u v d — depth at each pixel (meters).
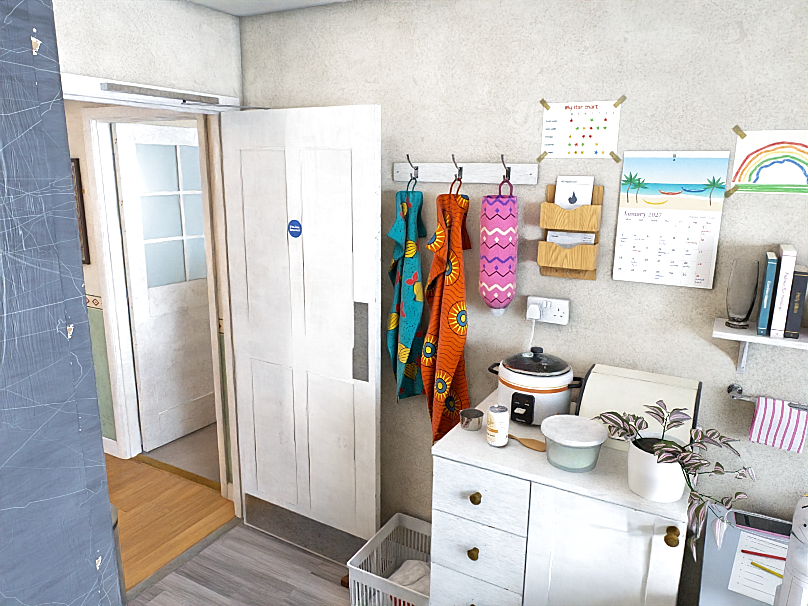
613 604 1.585
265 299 2.578
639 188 1.886
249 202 2.518
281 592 2.489
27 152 0.337
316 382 2.517
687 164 1.807
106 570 0.419
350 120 2.181
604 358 2.052
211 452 3.691
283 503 2.766
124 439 3.568
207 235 2.871
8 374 0.342
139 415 3.628
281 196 2.421
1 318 0.335
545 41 1.946
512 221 2.003
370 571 2.563
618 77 1.860
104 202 3.265
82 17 1.953
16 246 0.338
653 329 1.954
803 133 1.655
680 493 1.486
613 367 1.952
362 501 2.511
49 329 0.360
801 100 1.644
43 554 0.374
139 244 3.435
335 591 2.499
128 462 3.556
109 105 3.058
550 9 1.920
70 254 0.369
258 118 2.405
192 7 2.327
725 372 1.872
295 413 2.617
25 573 0.365
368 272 2.269
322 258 2.372
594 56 1.882
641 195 1.886
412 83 2.206
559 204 1.998
